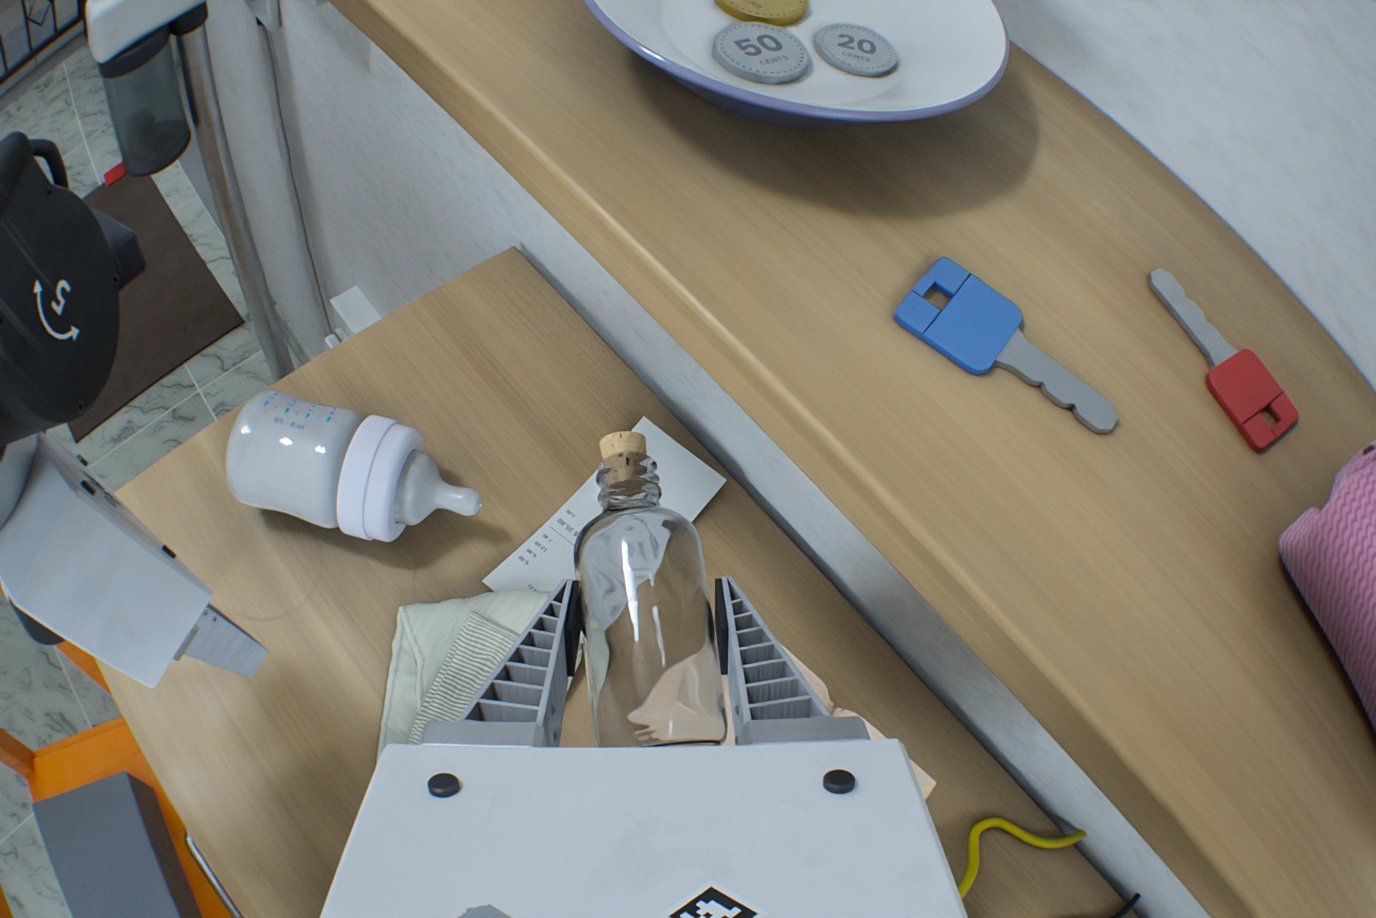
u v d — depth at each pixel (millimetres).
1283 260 227
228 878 398
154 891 875
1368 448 166
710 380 519
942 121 231
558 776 178
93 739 1032
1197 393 202
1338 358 220
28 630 248
